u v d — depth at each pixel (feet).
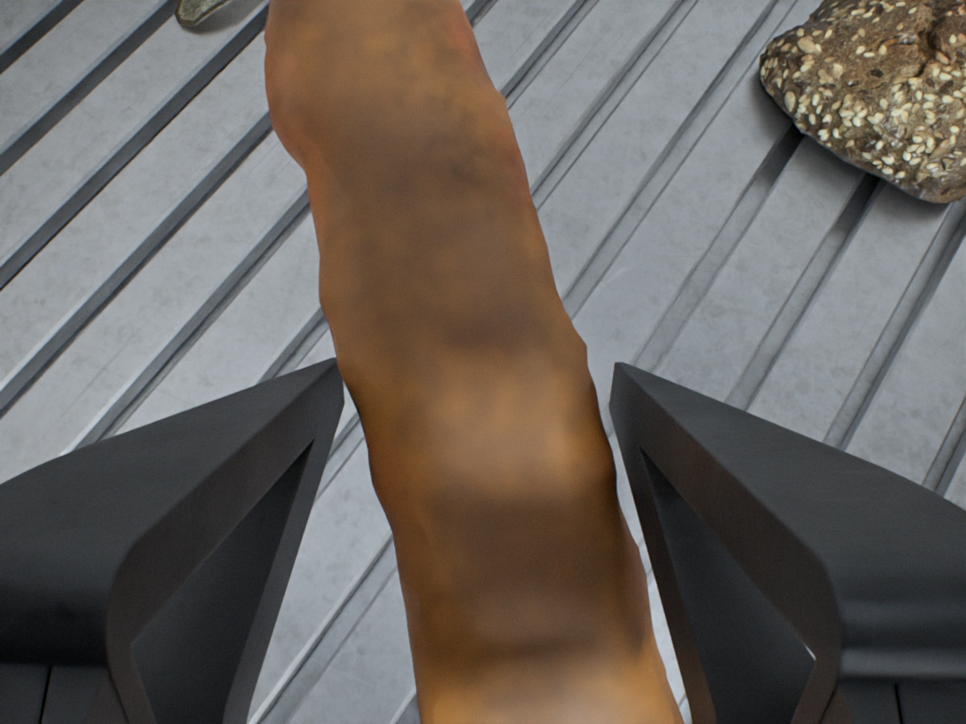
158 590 0.263
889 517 0.267
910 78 1.098
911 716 0.226
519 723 0.406
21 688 0.229
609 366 1.070
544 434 0.415
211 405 0.373
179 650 0.348
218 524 0.308
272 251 1.158
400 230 0.422
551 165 1.201
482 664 0.407
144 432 0.334
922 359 1.087
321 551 0.975
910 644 0.231
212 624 0.356
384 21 0.435
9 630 0.232
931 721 0.225
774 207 1.163
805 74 1.155
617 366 0.464
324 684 0.923
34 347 1.055
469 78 0.436
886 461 1.036
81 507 0.264
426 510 0.413
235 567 0.376
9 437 1.012
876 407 1.061
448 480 0.413
